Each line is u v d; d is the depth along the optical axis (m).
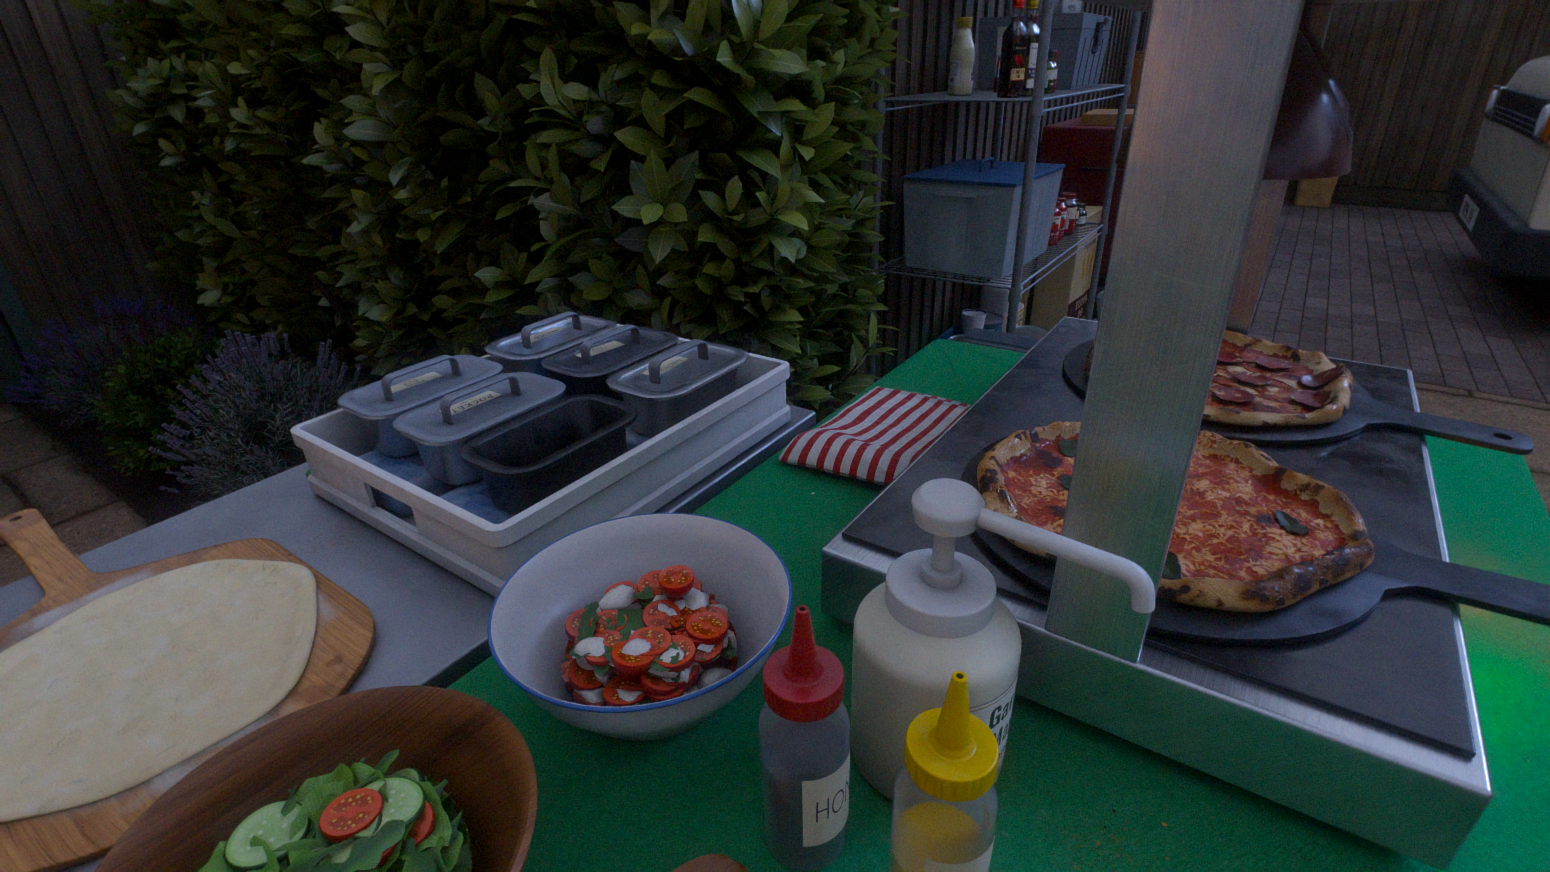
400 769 0.462
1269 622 0.483
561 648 0.584
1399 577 0.518
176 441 1.884
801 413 1.014
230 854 0.376
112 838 0.460
